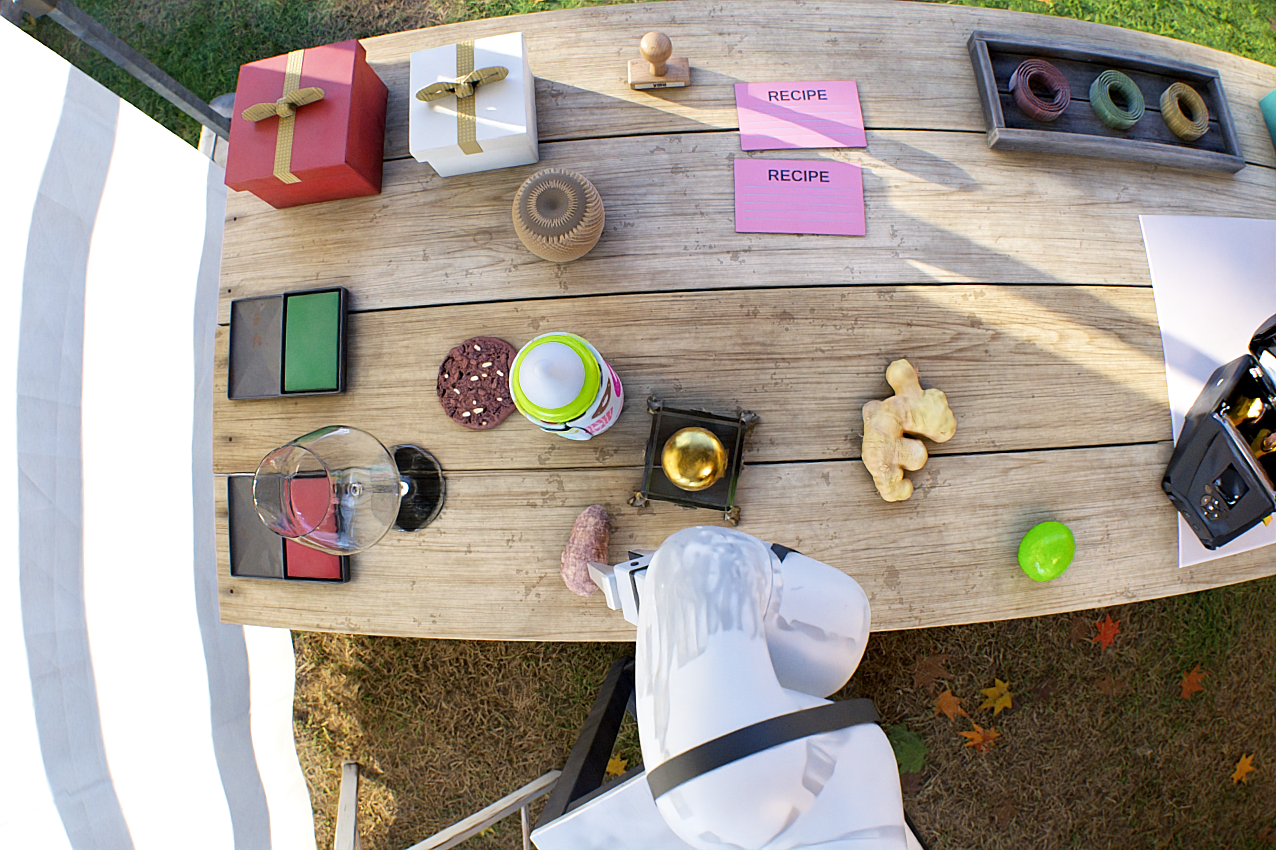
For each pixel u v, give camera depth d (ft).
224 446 2.566
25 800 2.330
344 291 2.506
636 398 2.403
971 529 2.242
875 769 0.999
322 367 2.487
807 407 2.337
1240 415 2.016
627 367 2.413
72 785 2.667
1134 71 2.233
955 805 4.427
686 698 1.036
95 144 3.060
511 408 2.421
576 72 2.509
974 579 2.228
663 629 1.169
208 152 5.067
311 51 2.277
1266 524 1.920
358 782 4.615
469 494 2.441
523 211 2.253
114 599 3.257
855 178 2.360
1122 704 4.314
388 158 2.573
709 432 2.097
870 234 2.351
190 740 3.683
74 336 3.056
